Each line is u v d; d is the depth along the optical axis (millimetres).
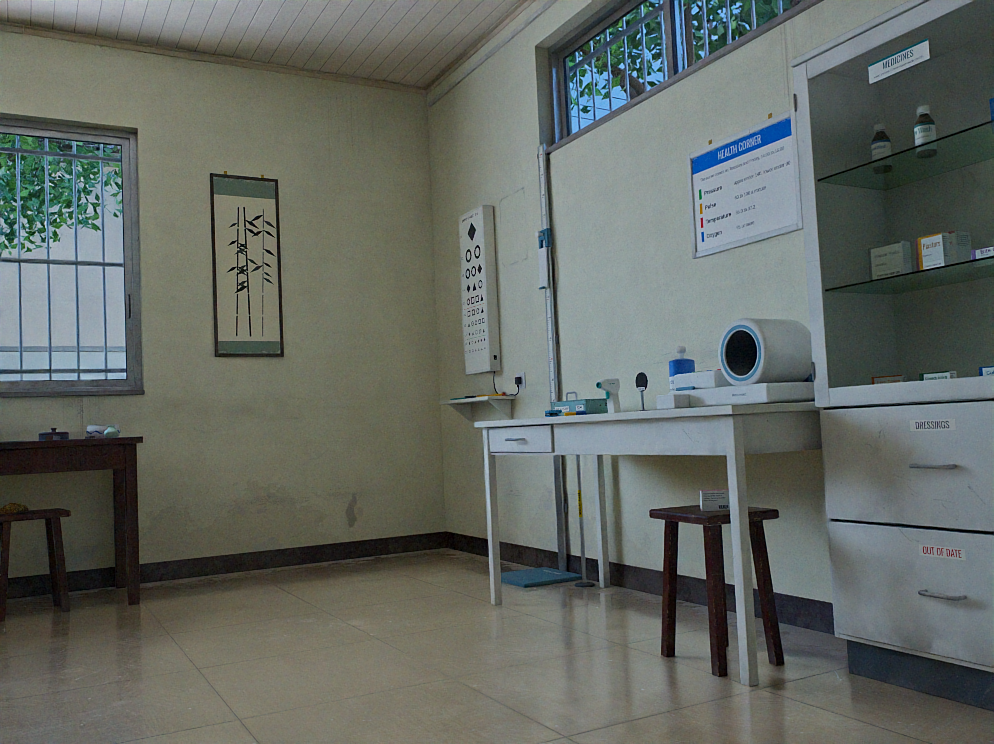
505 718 2158
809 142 2430
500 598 3569
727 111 3217
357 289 5235
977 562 2023
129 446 3975
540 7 4313
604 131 3888
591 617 3243
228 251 4883
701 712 2133
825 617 2849
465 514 5154
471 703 2289
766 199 3045
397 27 4693
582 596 3649
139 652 3030
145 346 4649
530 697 2316
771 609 2516
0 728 2267
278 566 4889
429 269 5470
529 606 3496
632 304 3729
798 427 2473
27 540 4325
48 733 2209
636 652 2719
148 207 4707
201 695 2478
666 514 2611
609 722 2093
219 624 3433
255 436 4888
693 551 3413
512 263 4625
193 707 2369
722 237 3237
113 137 4729
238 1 4335
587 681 2436
